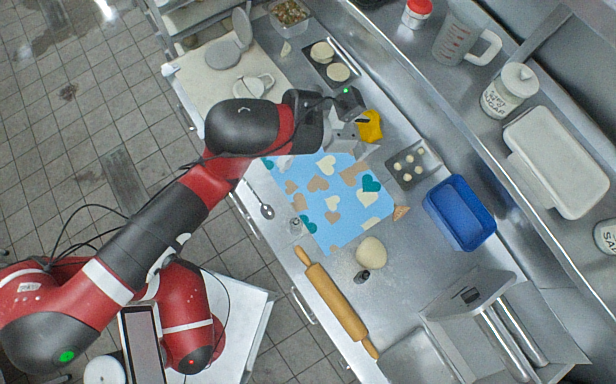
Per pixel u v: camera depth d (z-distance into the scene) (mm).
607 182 566
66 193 1945
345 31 1179
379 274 993
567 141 596
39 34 2361
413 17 673
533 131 601
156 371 652
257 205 1054
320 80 1199
